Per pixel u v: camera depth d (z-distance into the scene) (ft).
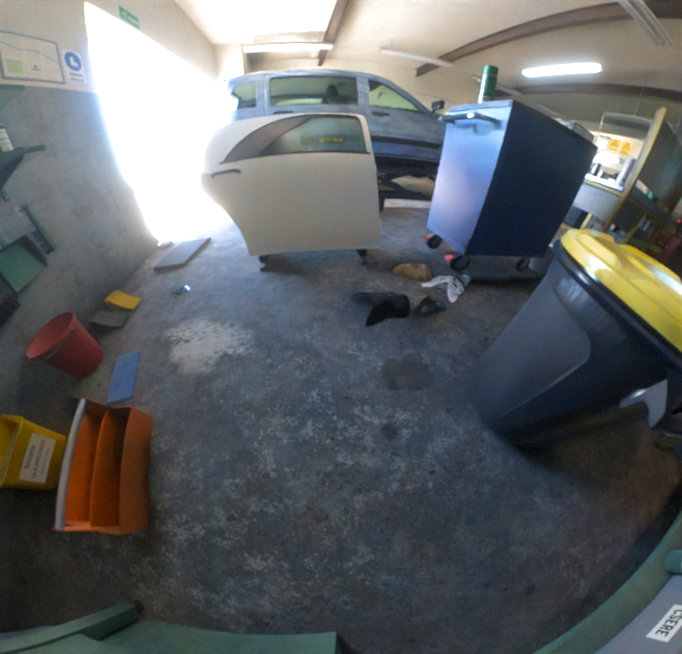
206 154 2.941
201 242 4.655
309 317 2.895
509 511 1.179
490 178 2.206
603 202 2.771
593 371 0.781
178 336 2.616
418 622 0.555
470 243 3.106
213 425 1.817
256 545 1.059
